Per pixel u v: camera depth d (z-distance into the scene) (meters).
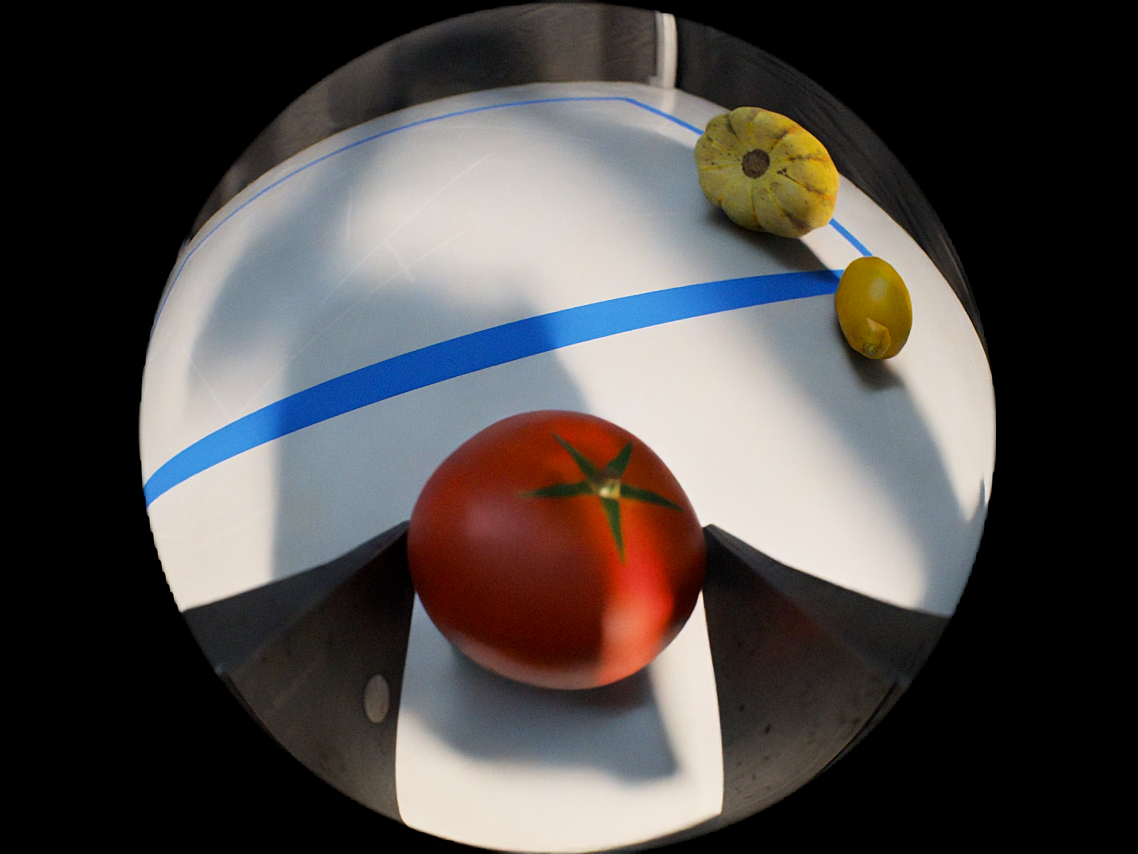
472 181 0.256
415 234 0.215
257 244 0.245
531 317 0.172
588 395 0.150
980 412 0.152
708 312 0.176
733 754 0.054
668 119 0.385
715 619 0.077
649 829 0.065
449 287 0.185
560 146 0.298
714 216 0.229
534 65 0.529
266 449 0.137
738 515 0.125
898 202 0.291
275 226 0.259
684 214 0.227
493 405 0.148
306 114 0.397
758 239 0.217
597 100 0.441
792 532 0.121
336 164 0.339
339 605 0.053
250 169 0.421
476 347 0.163
